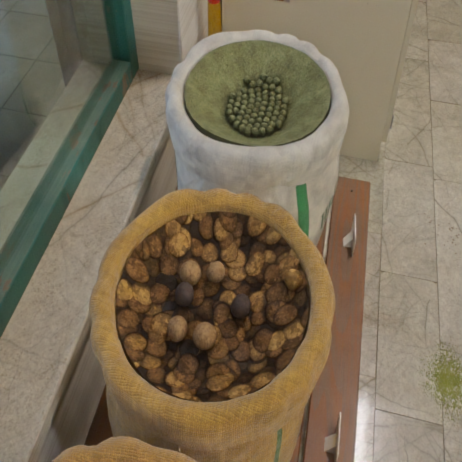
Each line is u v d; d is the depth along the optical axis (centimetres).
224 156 99.8
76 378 109.7
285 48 121.5
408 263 168.3
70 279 105.8
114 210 116.8
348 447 106.1
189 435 71.9
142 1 135.4
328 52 173.6
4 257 102.5
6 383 92.7
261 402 72.6
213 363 82.2
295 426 84.4
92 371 117.8
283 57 121.1
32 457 86.7
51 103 215.0
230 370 81.6
